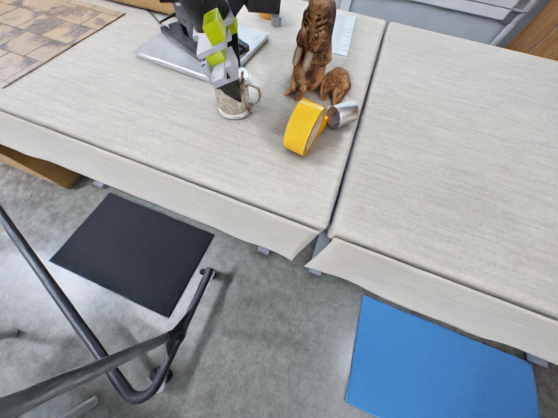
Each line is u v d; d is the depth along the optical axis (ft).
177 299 3.272
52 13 1.678
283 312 3.286
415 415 2.786
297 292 3.431
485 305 1.004
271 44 1.652
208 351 3.007
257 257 3.659
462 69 1.630
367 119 1.311
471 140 1.271
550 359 1.467
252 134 1.200
